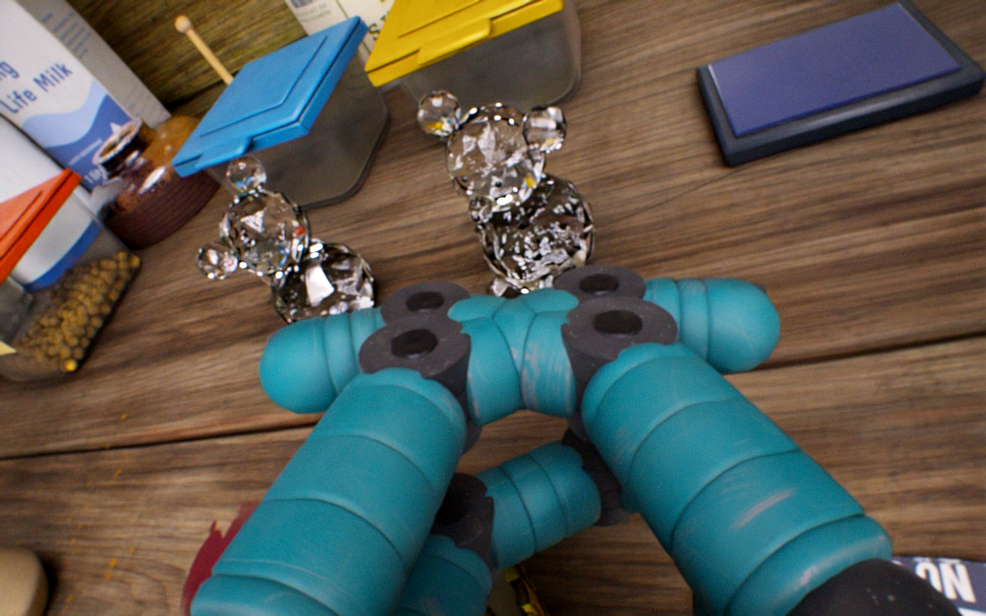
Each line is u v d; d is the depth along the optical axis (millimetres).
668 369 77
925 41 224
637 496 72
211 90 655
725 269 217
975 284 172
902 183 205
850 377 174
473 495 111
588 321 90
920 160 207
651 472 69
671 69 306
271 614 54
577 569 176
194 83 639
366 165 390
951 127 209
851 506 58
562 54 365
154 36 599
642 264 236
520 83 366
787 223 217
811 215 215
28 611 254
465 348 87
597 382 82
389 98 437
